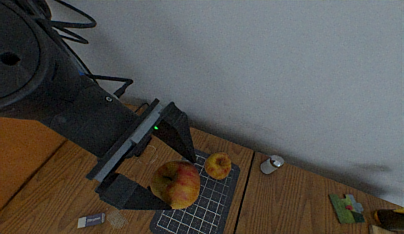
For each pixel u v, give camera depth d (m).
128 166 0.466
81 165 0.459
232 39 0.290
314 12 0.218
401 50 0.217
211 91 0.425
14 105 0.082
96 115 0.151
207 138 0.528
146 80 0.494
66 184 0.432
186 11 0.280
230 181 0.462
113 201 0.140
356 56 0.241
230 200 0.437
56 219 0.392
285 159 0.575
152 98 0.571
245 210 0.429
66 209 0.403
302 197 0.455
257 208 0.433
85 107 0.148
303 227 0.418
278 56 0.284
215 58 0.336
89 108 0.149
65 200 0.413
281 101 0.365
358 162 0.440
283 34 0.253
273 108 0.392
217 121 0.536
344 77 0.272
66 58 0.112
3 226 0.378
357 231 0.422
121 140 0.152
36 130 0.426
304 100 0.340
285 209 0.437
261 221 0.419
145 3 0.295
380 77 0.252
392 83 0.253
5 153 0.382
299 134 0.436
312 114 0.363
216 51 0.322
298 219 0.427
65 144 0.486
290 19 0.234
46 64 0.084
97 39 0.424
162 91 0.511
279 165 0.412
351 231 0.421
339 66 0.261
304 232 0.413
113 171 0.165
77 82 0.127
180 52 0.357
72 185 0.432
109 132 0.155
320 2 0.208
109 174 0.170
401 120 0.297
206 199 0.434
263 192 0.455
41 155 0.453
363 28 0.213
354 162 0.446
